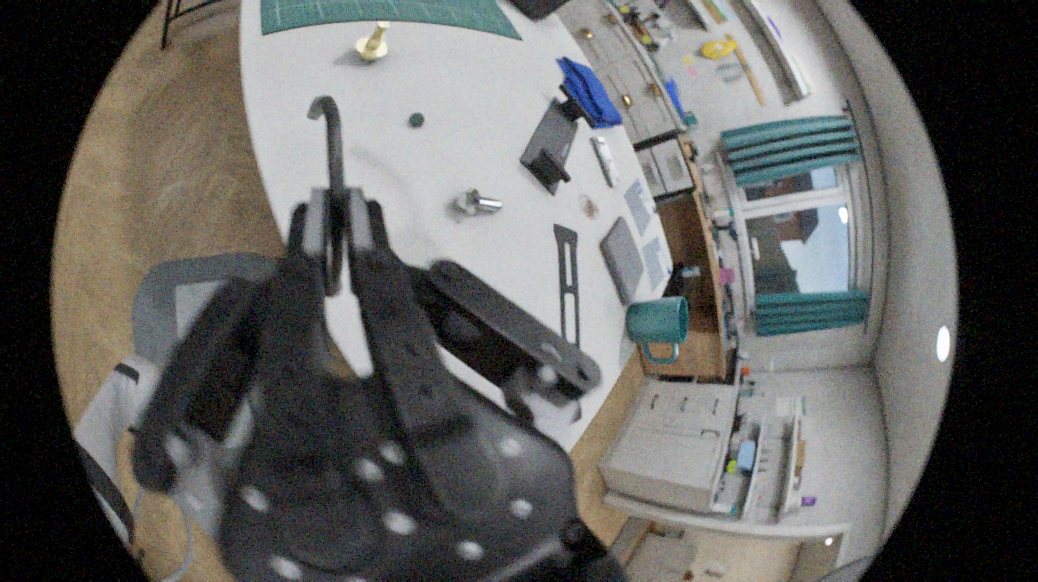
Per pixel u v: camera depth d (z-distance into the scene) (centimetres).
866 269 77.2
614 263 41.0
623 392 194.0
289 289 5.3
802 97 70.8
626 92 132.8
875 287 71.7
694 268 169.5
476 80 27.8
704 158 152.3
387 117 20.6
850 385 92.9
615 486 168.0
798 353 149.1
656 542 222.7
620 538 199.1
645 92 125.7
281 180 14.9
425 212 22.9
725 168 147.7
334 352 77.2
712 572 152.9
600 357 38.8
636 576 190.1
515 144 31.0
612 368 41.0
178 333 28.2
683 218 173.7
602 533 175.2
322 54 15.6
